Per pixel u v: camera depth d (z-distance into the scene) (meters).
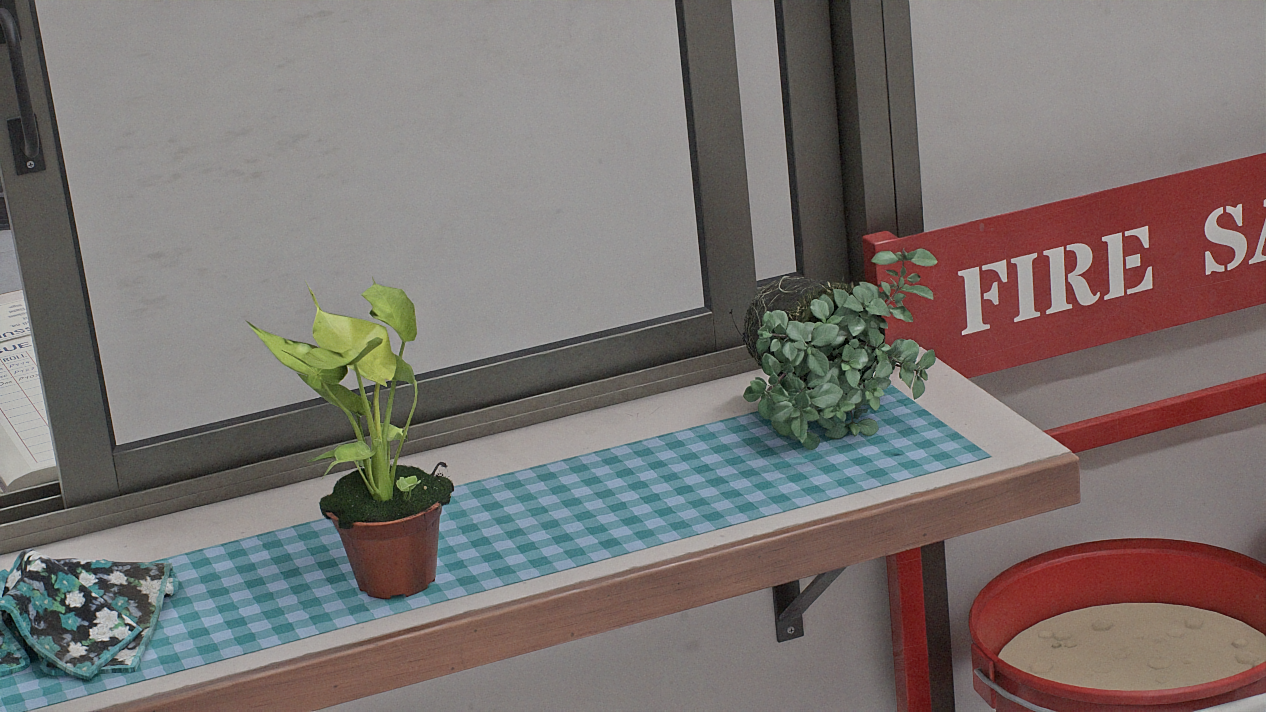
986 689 2.339
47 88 2.085
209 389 2.209
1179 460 2.592
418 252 2.237
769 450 2.212
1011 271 2.390
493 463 2.244
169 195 2.147
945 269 2.366
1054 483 2.146
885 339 2.366
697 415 2.292
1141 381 2.548
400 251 2.231
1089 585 2.502
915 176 2.364
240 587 2.079
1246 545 2.652
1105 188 2.468
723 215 2.321
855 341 2.195
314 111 2.168
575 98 2.245
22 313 2.674
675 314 2.339
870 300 2.199
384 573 2.022
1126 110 2.451
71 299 2.140
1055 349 2.432
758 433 2.244
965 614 2.558
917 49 2.356
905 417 2.245
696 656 2.467
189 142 2.140
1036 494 2.143
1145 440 2.570
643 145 2.280
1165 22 2.437
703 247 2.327
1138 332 2.458
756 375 2.358
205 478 2.217
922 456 2.173
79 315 2.146
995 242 2.375
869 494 2.121
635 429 2.278
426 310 2.256
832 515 2.096
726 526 2.093
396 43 2.175
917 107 2.374
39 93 2.081
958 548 2.532
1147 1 2.423
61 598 2.008
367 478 2.027
